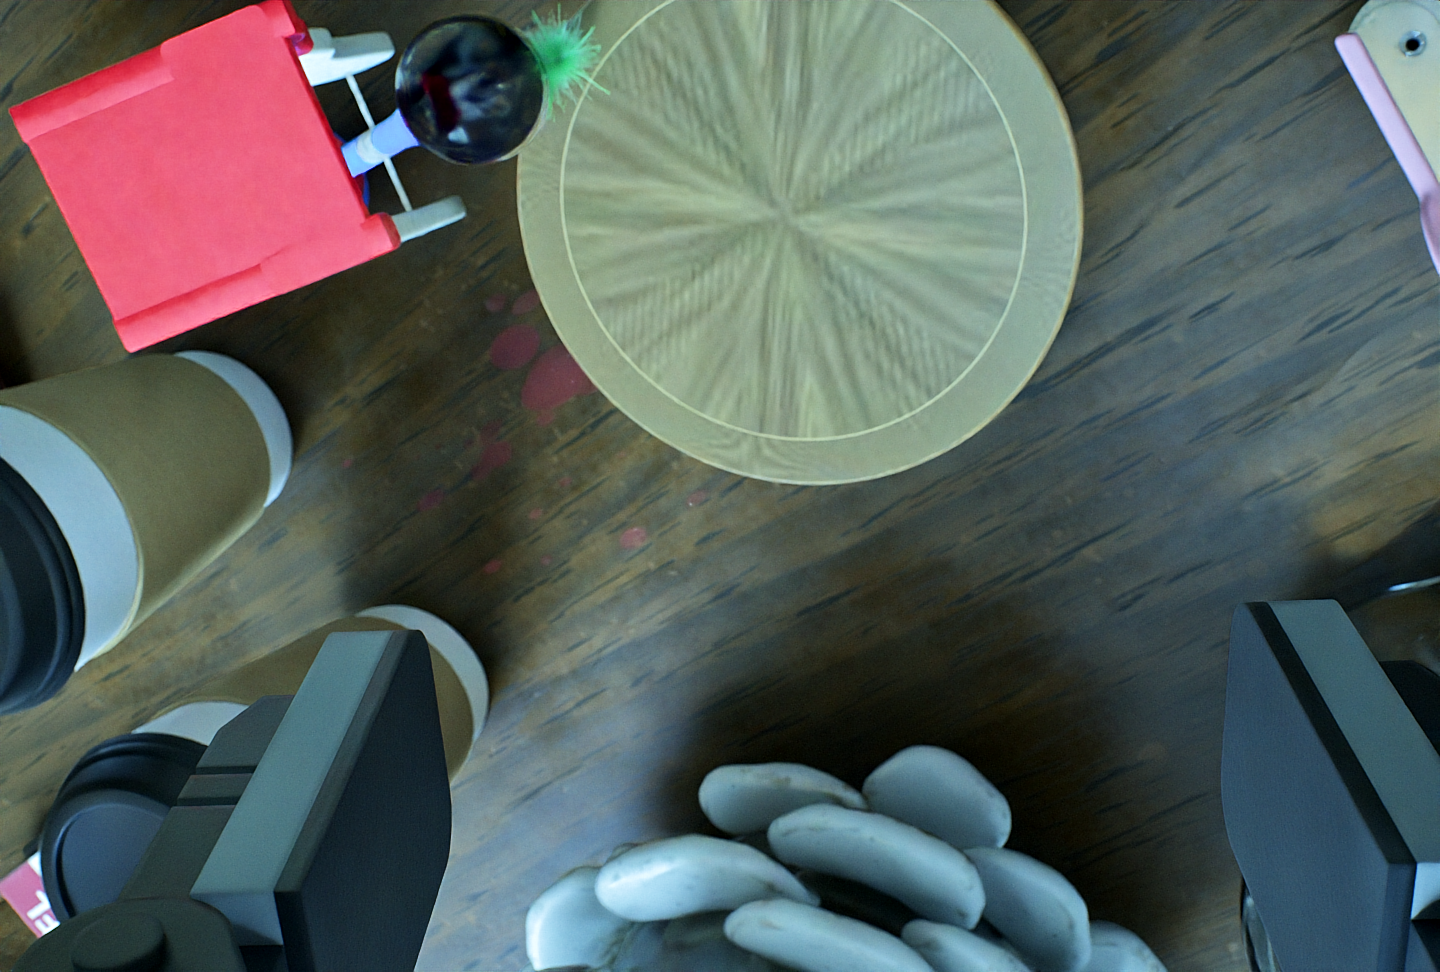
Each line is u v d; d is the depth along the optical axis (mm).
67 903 357
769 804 369
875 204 286
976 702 386
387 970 121
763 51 284
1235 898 382
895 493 375
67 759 494
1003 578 373
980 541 372
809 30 280
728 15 283
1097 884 393
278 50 243
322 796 111
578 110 299
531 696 429
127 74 245
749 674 404
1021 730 385
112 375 384
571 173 303
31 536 332
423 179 387
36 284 435
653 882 340
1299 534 347
